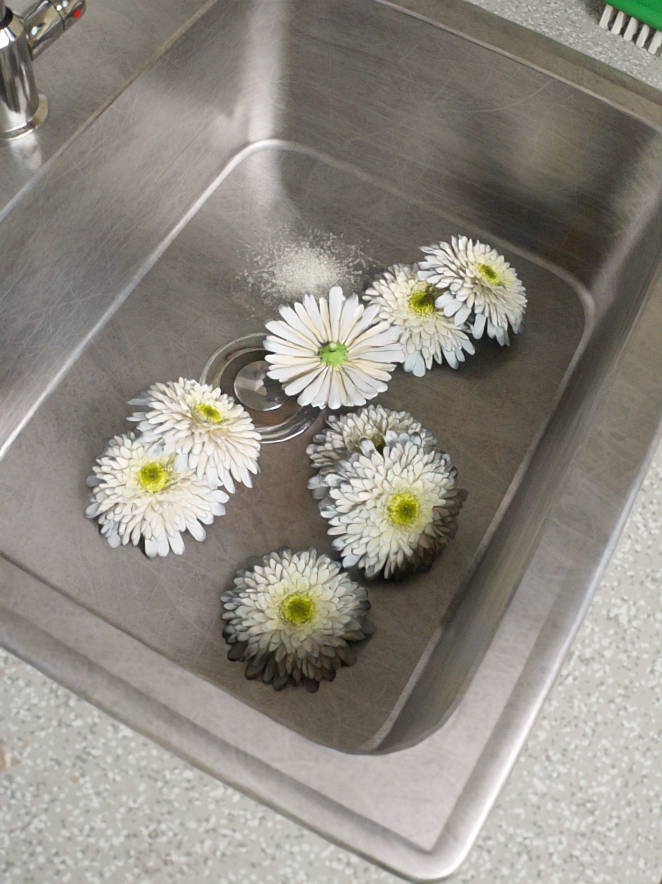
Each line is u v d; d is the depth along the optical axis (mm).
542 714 458
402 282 739
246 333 739
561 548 496
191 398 658
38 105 590
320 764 437
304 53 746
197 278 758
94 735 436
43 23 554
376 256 782
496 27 672
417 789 435
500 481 702
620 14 672
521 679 463
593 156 691
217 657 628
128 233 714
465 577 667
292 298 757
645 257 678
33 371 677
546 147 706
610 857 428
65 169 599
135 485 652
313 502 683
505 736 448
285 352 709
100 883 405
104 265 703
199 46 676
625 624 482
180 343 731
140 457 660
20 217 579
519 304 737
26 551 648
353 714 619
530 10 690
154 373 717
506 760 443
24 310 631
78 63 622
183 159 738
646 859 429
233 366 725
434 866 418
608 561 495
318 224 791
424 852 422
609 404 536
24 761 427
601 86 655
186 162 745
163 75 652
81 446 686
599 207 724
